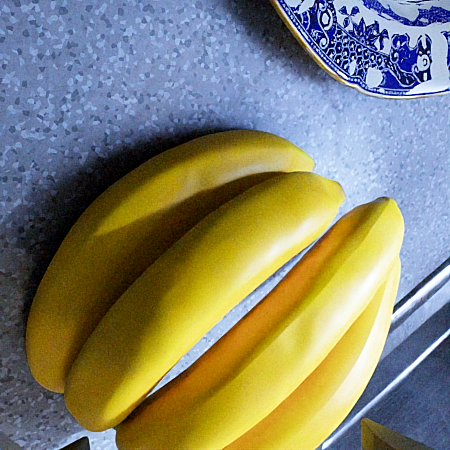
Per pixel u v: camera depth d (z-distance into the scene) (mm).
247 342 214
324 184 249
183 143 256
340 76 257
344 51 256
